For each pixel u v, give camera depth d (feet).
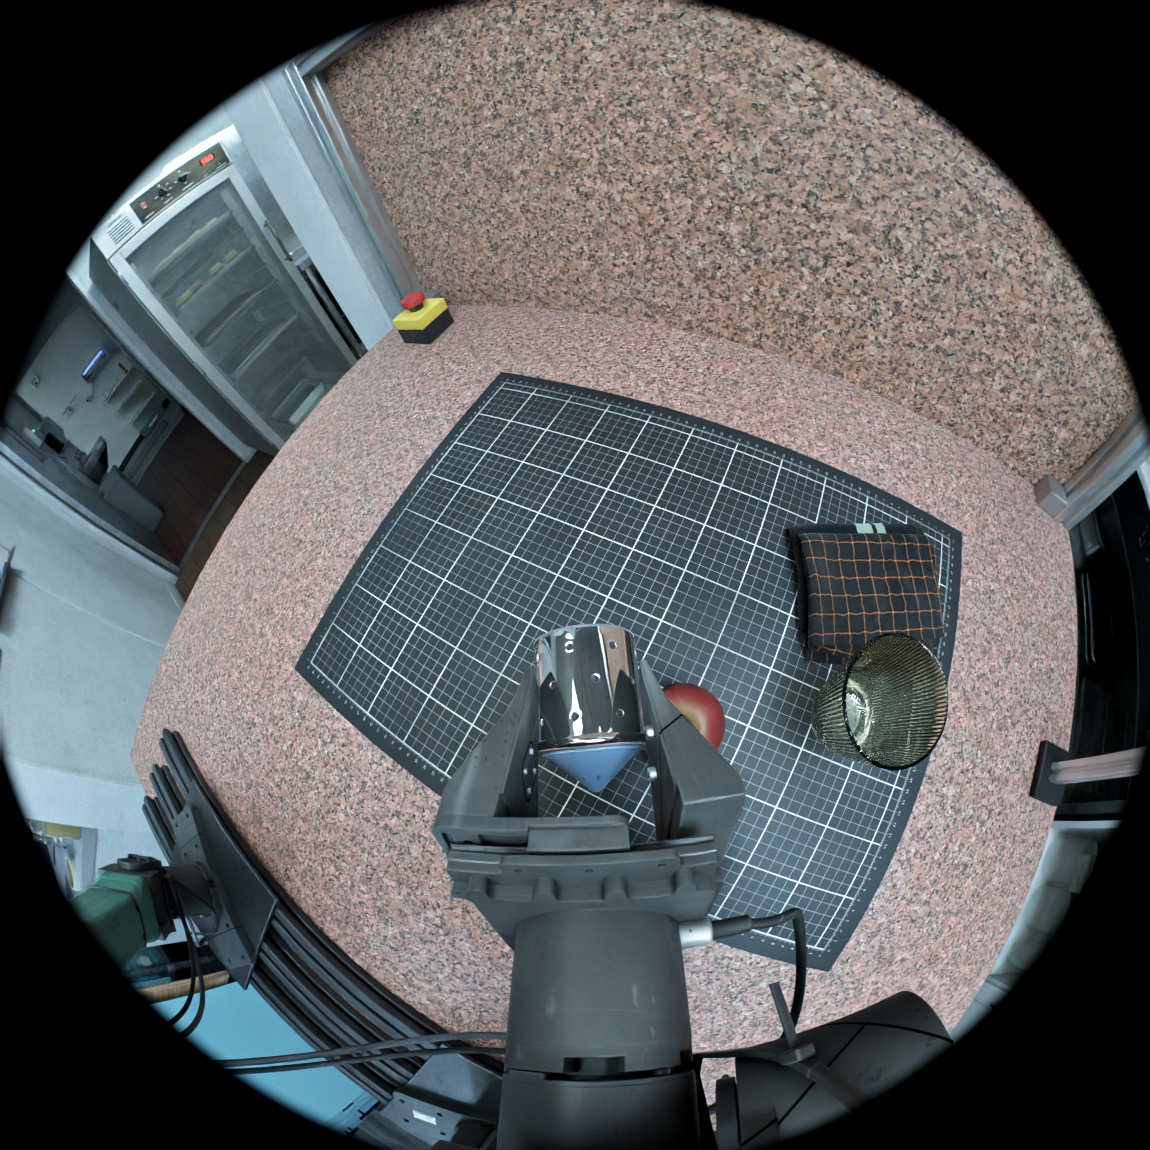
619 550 1.201
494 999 0.735
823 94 0.387
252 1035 0.977
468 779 0.406
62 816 0.817
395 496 1.462
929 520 1.048
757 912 0.744
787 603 1.050
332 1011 0.648
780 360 1.434
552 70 0.606
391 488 1.484
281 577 1.432
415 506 1.410
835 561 1.003
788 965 0.656
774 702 0.957
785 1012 0.167
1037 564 0.884
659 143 0.814
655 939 0.294
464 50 0.525
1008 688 0.782
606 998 0.230
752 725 0.946
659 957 0.277
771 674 0.986
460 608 1.216
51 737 0.995
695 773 0.386
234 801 1.079
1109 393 0.410
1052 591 0.828
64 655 1.655
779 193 0.808
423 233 1.564
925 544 0.955
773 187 0.798
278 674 1.255
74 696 1.498
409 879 0.919
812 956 0.645
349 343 6.167
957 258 0.599
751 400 1.363
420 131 0.940
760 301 1.260
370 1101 1.344
